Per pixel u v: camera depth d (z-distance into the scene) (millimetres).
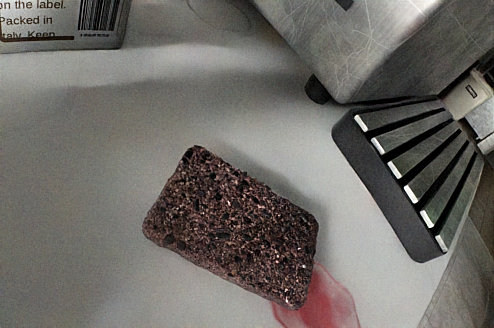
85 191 131
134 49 197
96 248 121
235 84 230
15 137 125
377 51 189
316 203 204
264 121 223
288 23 237
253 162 195
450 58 287
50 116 140
